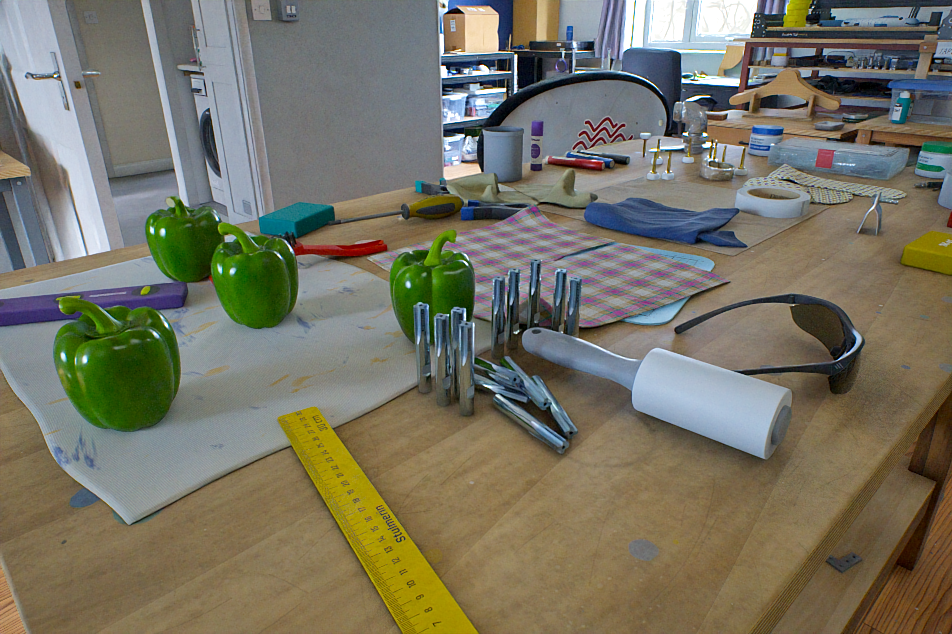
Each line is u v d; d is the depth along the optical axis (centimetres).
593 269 80.0
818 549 39.1
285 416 50.7
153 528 40.2
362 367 58.6
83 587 36.0
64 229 232.6
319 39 311.1
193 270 76.3
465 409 50.9
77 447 47.7
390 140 356.3
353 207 109.8
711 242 89.0
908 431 49.7
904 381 55.7
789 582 36.3
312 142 324.5
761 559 37.5
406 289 58.0
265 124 305.2
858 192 114.5
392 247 90.1
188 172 441.2
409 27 343.4
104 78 512.2
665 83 424.7
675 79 421.5
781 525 40.0
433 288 58.0
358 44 326.0
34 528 40.3
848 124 258.3
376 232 96.6
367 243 89.3
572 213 104.9
